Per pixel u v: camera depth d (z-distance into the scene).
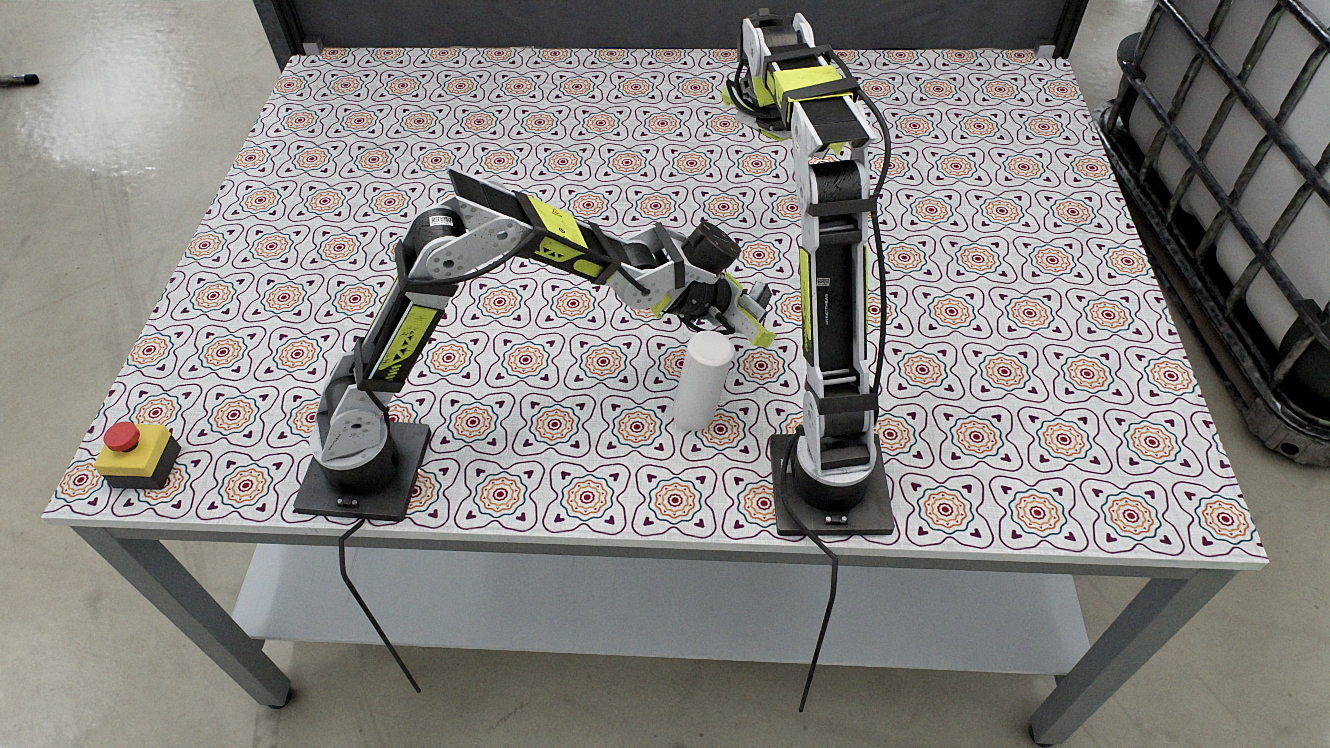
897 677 1.763
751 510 1.147
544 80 1.751
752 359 1.300
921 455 1.190
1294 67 1.892
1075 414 1.223
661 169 1.572
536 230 0.948
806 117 0.943
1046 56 1.739
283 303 1.400
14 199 2.756
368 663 1.814
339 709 1.758
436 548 1.198
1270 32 1.936
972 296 1.363
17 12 3.451
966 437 1.205
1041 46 1.724
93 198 2.747
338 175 1.590
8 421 2.225
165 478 1.198
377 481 1.155
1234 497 1.136
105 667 1.826
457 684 1.782
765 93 1.151
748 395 1.260
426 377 1.299
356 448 1.110
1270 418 2.011
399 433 1.220
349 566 1.687
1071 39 1.707
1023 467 1.173
